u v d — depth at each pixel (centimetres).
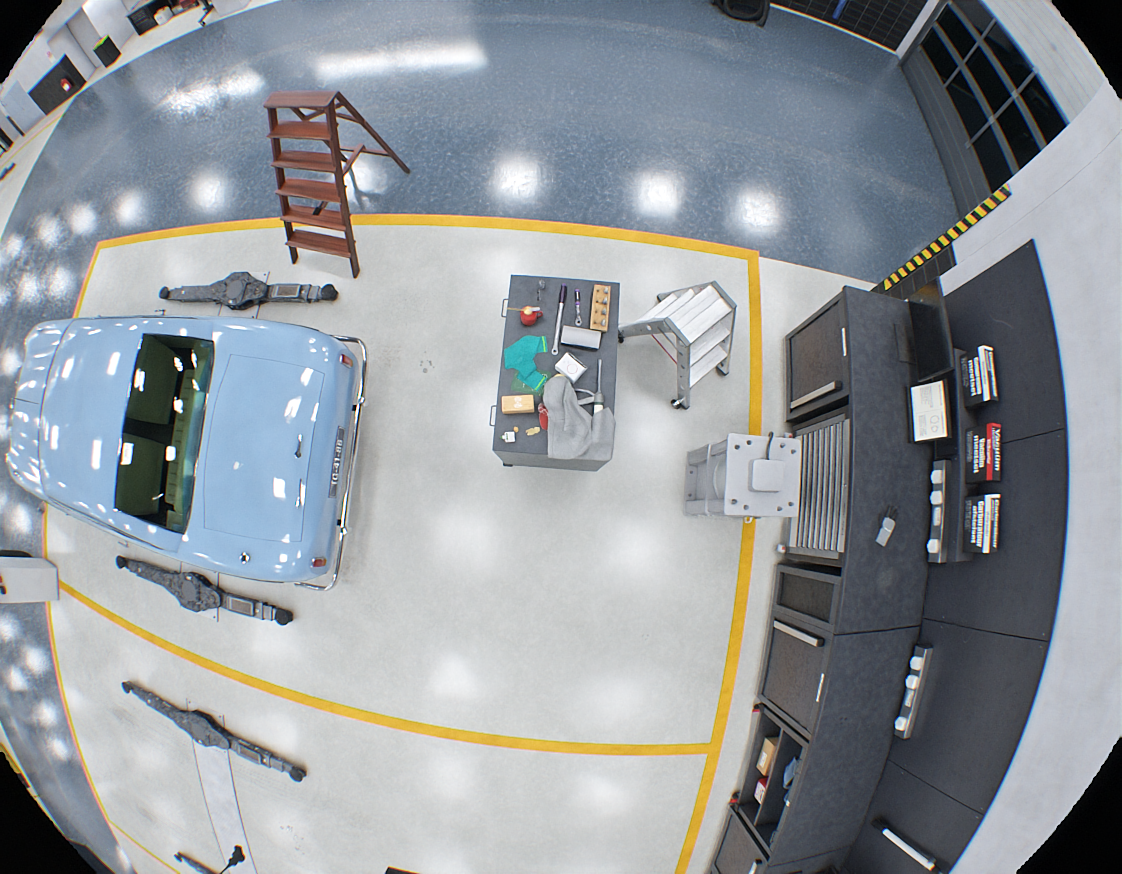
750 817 261.0
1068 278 132.9
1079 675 91.0
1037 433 159.8
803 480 309.5
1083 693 82.1
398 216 376.5
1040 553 145.3
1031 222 154.8
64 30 255.4
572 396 254.2
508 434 248.6
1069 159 109.0
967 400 208.9
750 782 287.2
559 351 261.1
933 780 162.2
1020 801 84.2
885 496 243.0
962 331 225.3
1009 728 124.2
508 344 261.4
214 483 242.5
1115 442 103.2
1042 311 154.8
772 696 288.7
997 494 181.6
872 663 226.0
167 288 353.7
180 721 285.1
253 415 252.0
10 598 222.1
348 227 329.4
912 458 247.0
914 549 237.6
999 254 187.1
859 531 239.6
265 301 360.1
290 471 254.0
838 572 266.1
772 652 306.7
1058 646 114.6
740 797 284.7
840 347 273.8
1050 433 149.9
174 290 355.9
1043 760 86.5
